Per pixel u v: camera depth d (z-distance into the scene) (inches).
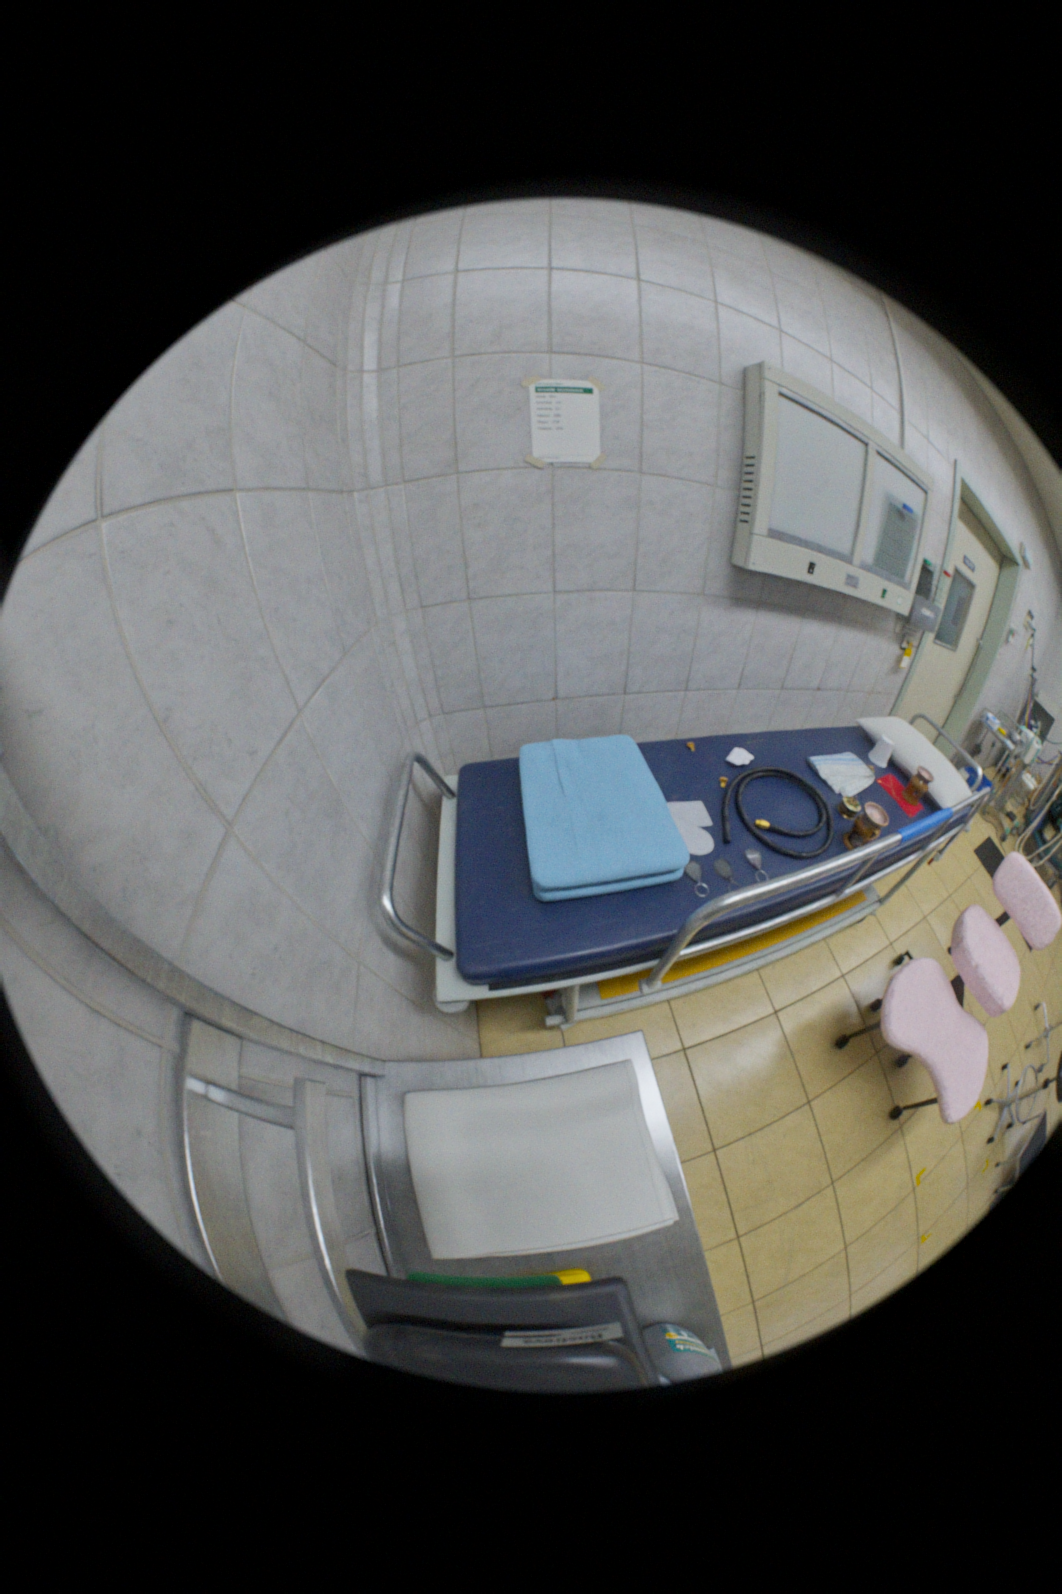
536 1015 45.53
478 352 12.68
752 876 25.97
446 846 31.50
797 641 37.25
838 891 21.18
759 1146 28.19
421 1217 7.71
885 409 12.10
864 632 36.99
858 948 48.12
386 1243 5.96
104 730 3.62
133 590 3.65
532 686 36.54
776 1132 29.16
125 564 2.92
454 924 25.92
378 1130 11.57
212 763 8.51
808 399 13.52
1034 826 47.18
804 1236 13.71
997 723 51.27
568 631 33.01
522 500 23.55
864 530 23.50
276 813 12.42
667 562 29.26
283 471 9.39
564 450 20.75
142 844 5.01
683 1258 6.28
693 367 14.58
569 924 23.68
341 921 16.60
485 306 8.75
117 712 4.06
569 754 31.76
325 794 17.19
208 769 8.28
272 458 8.08
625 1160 11.07
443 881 28.77
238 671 9.84
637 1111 12.93
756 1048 39.38
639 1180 10.18
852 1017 39.33
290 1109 4.60
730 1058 38.95
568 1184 10.27
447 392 15.14
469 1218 8.26
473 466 20.61
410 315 7.82
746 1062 38.09
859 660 40.42
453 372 13.79
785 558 26.52
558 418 18.53
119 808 4.23
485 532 24.97
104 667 3.29
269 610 11.50
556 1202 9.49
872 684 44.15
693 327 10.81
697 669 38.41
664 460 21.98
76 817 2.62
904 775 35.39
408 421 16.28
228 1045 5.75
